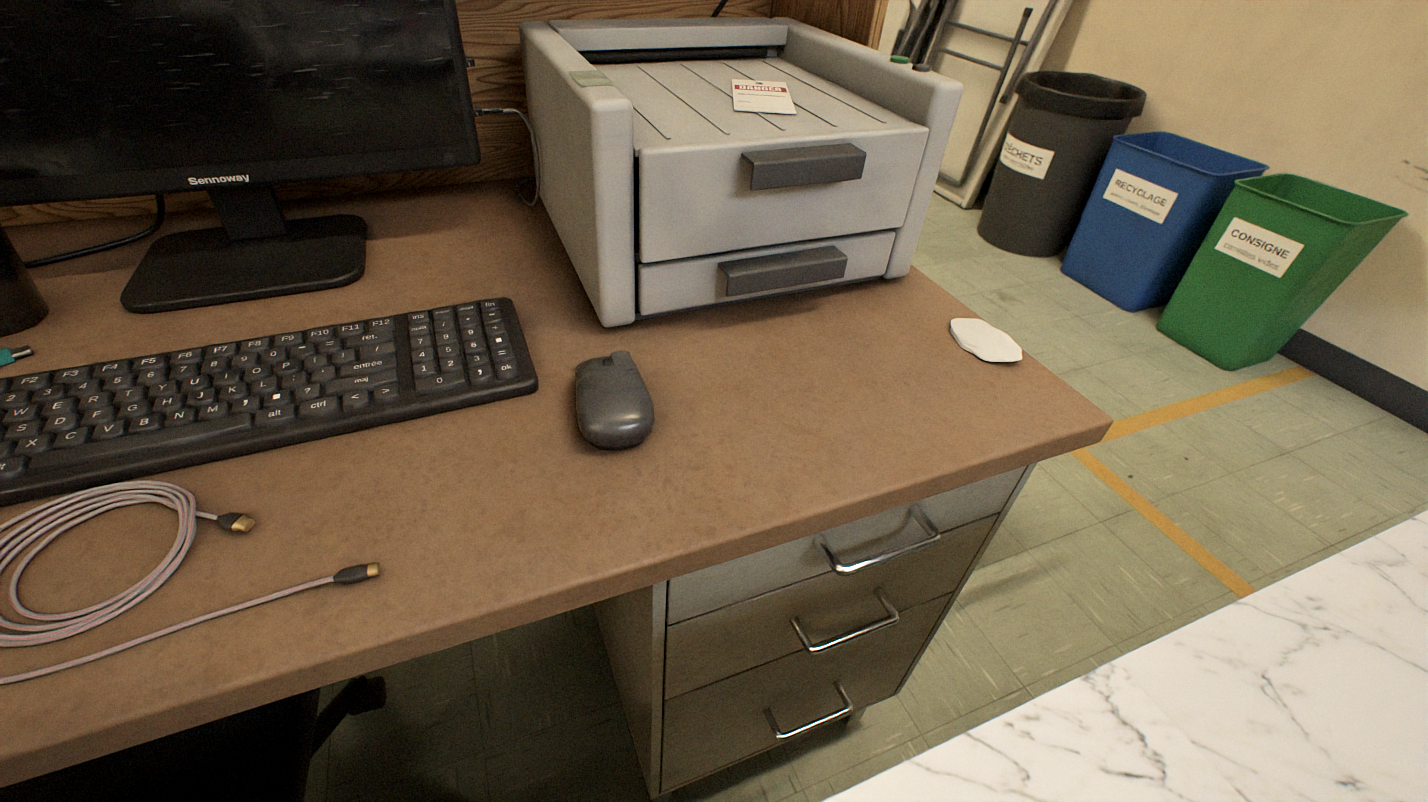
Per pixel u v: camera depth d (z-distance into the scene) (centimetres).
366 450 46.4
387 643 35.2
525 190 85.5
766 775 96.2
